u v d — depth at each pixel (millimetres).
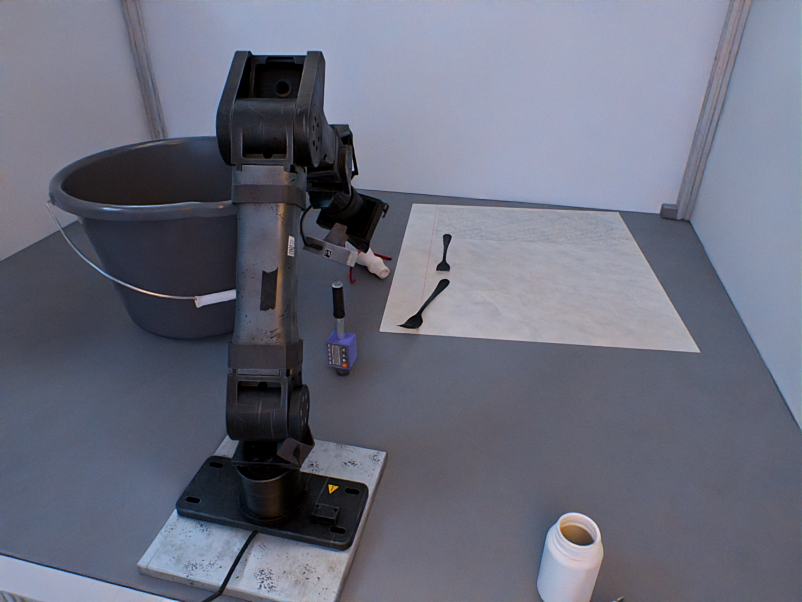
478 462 647
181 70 1405
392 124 1347
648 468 638
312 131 514
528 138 1288
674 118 1195
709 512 587
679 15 1102
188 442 675
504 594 510
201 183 986
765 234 860
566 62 1191
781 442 673
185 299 789
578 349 838
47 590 517
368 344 851
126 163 915
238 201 506
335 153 723
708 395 747
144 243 726
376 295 978
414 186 1412
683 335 869
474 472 634
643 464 644
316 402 737
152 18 1357
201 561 523
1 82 1055
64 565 535
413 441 676
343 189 801
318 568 516
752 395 747
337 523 547
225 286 800
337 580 506
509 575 526
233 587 501
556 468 639
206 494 577
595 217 1282
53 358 821
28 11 1092
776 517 581
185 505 565
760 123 931
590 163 1283
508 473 633
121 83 1359
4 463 646
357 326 893
